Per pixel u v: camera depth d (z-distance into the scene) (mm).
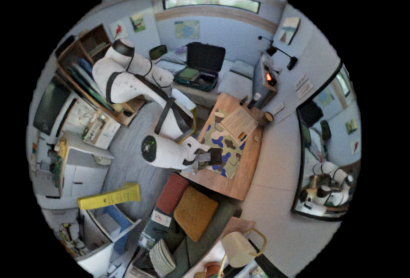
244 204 417
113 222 722
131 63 269
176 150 245
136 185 1145
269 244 121
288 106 340
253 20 406
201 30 917
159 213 682
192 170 347
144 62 317
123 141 1428
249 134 575
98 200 481
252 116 624
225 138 568
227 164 516
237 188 468
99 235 323
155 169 1275
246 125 597
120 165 1285
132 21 466
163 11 550
